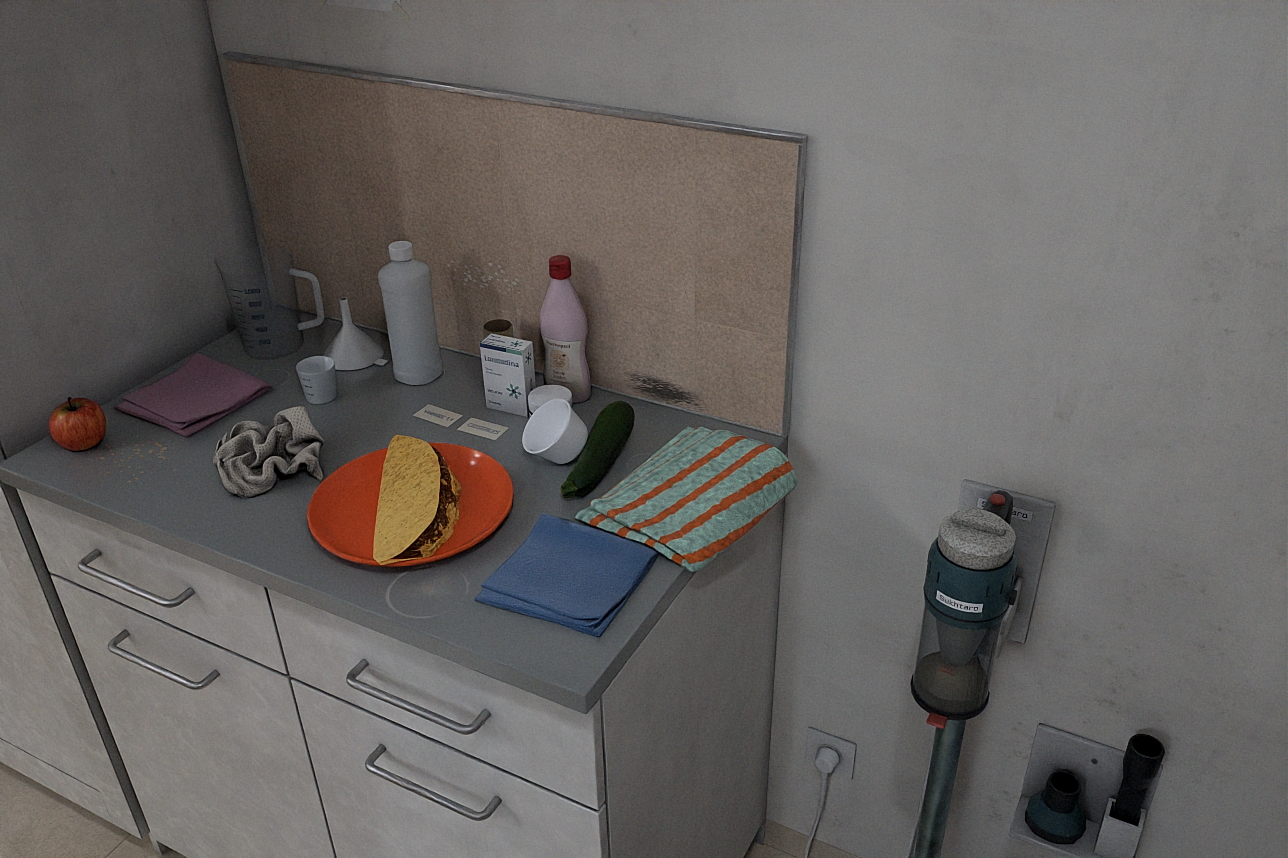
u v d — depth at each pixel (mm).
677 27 1383
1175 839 1631
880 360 1476
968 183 1306
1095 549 1461
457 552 1359
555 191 1574
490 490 1488
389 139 1671
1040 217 1286
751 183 1423
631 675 1288
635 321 1619
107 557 1577
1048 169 1256
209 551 1407
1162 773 1584
